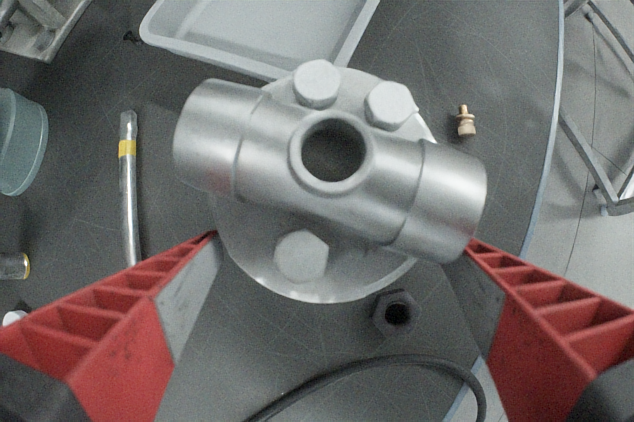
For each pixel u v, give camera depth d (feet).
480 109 0.680
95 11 0.740
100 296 0.258
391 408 0.615
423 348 0.628
